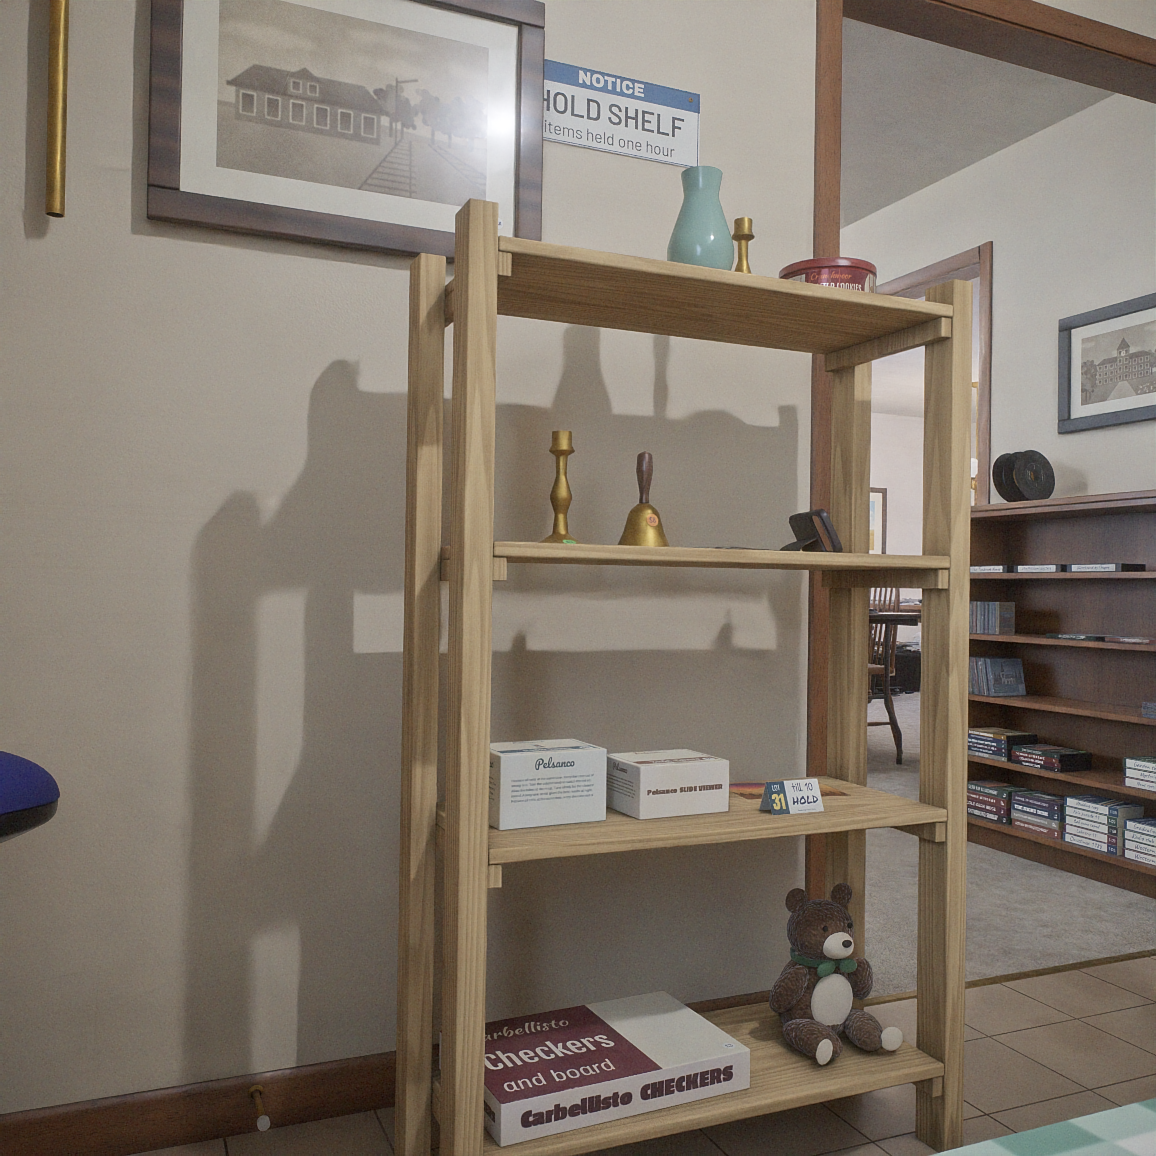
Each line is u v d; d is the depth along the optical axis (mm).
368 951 1701
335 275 1685
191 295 1599
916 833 1616
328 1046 1676
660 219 1917
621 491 1884
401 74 1707
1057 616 3492
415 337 1523
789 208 2028
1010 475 3455
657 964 1909
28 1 1513
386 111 1697
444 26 1736
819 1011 1615
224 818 1615
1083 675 3393
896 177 4048
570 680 1843
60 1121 1513
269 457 1643
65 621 1529
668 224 1924
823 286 1496
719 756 1962
